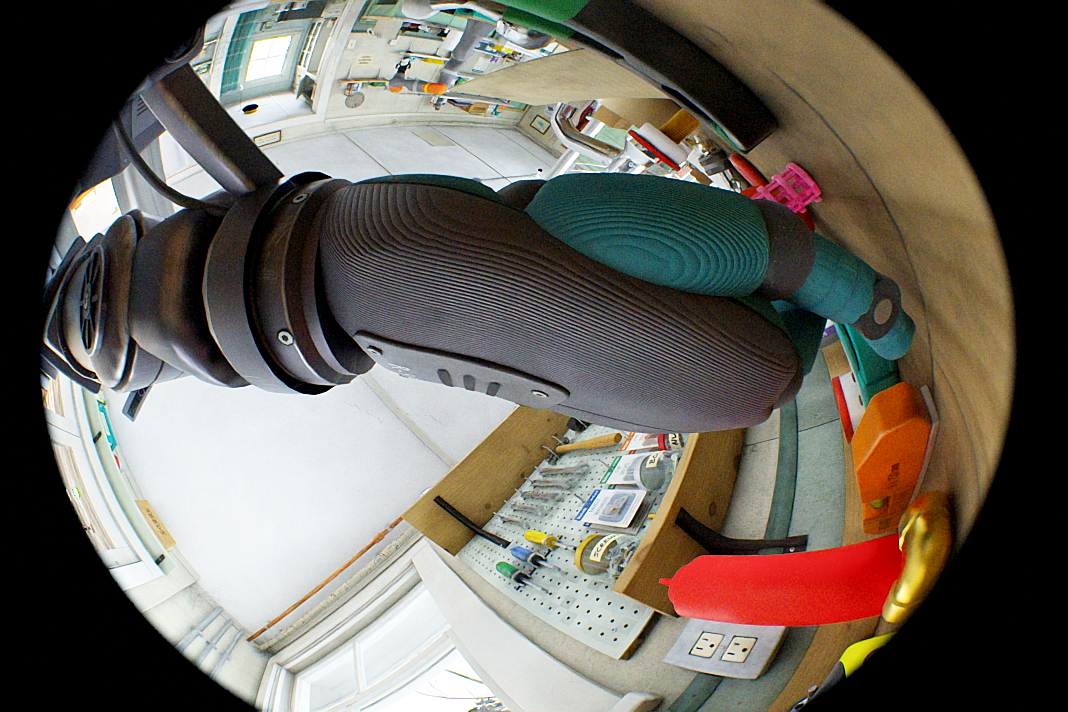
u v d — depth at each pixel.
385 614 0.620
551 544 0.474
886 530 0.064
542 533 0.515
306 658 0.309
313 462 0.993
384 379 1.339
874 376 0.085
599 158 0.207
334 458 1.051
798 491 0.239
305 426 1.046
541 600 0.346
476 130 3.253
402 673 0.259
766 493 0.283
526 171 3.135
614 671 0.153
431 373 0.057
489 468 0.865
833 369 0.317
